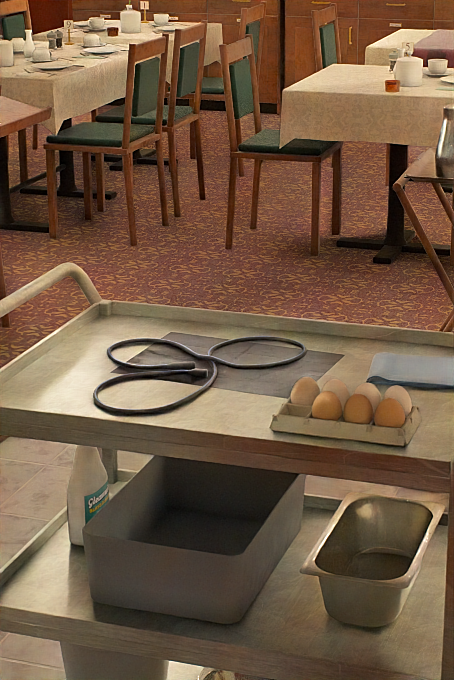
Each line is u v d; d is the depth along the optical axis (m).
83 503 2.560
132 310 2.734
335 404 2.158
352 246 6.454
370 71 6.436
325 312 5.561
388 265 6.189
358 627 2.313
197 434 2.124
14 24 8.270
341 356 2.506
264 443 2.093
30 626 2.332
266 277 6.026
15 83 6.342
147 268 6.169
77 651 2.571
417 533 2.522
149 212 7.136
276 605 2.383
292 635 2.291
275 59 9.629
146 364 2.473
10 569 2.479
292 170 8.060
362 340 2.588
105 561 2.352
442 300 5.700
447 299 5.712
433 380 2.367
